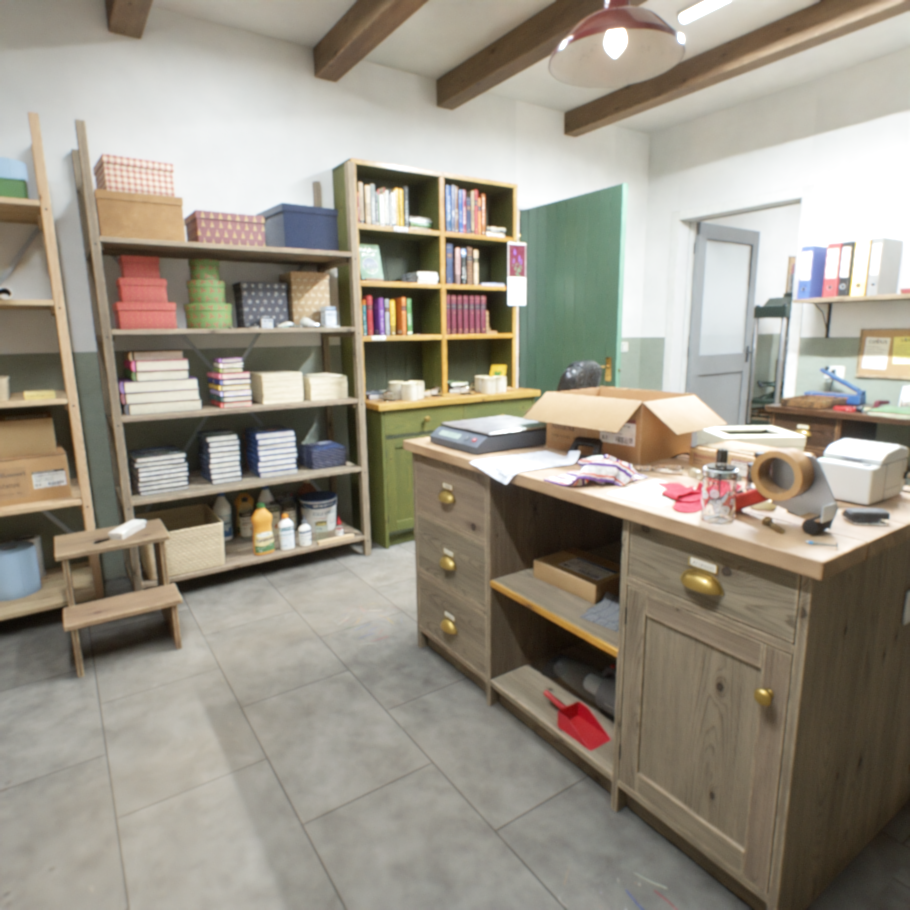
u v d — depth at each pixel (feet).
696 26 10.219
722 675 4.147
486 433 6.489
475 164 13.043
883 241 11.024
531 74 12.041
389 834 4.959
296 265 11.217
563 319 13.129
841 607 3.815
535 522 6.577
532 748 5.953
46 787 5.533
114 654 7.827
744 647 3.953
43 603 8.460
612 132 15.131
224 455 9.756
